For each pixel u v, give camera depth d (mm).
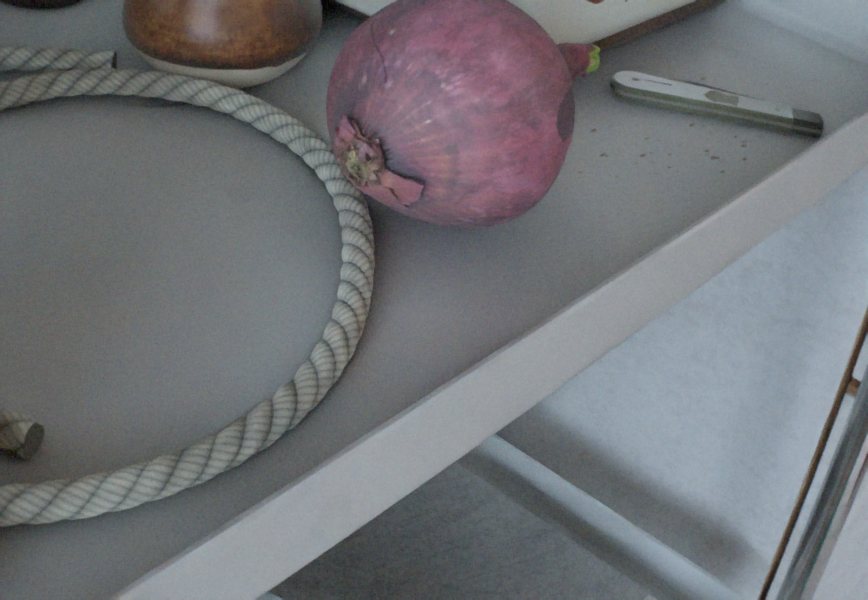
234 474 301
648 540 754
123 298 350
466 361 344
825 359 703
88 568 272
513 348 308
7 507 273
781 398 734
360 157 352
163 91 436
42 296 347
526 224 401
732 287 728
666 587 755
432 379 336
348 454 273
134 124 427
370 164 353
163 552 279
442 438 301
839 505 641
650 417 811
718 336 749
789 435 741
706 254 374
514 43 350
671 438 806
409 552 731
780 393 733
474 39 347
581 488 880
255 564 264
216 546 250
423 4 356
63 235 371
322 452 310
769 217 402
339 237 385
